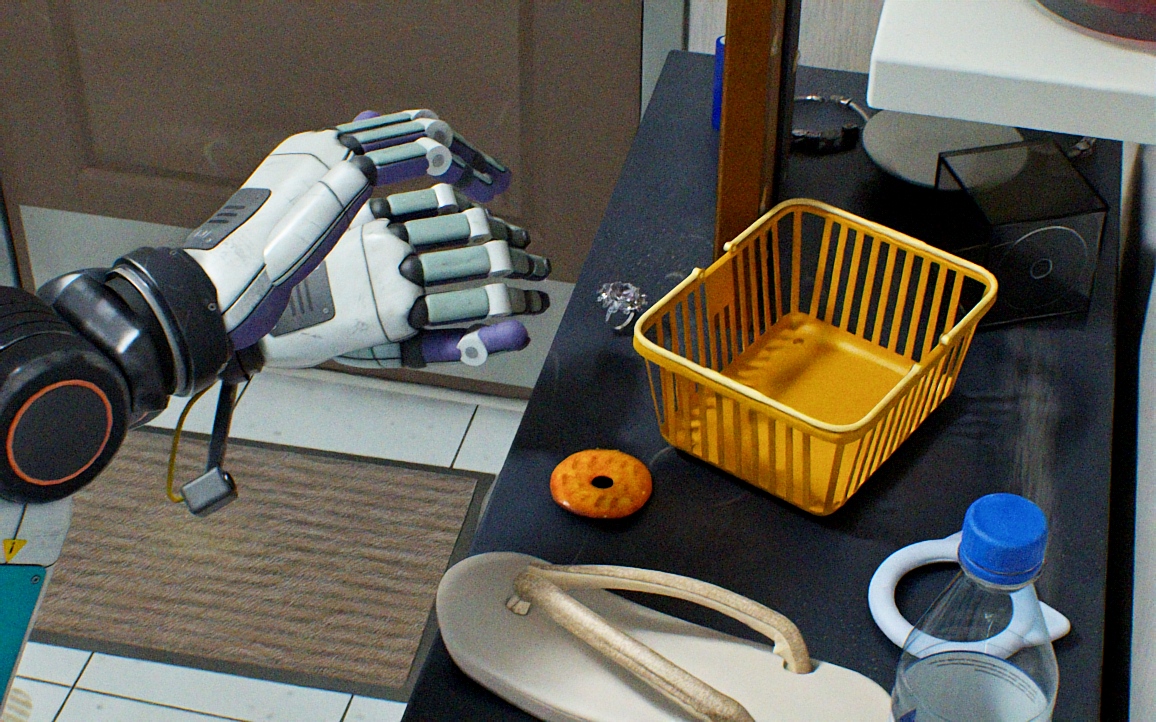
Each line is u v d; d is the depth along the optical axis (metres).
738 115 1.091
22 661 2.182
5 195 2.524
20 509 0.804
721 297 1.105
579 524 1.049
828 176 1.311
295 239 0.843
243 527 2.345
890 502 1.063
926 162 1.310
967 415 1.120
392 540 2.328
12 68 2.398
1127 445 1.191
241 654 2.185
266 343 1.059
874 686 0.903
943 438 1.104
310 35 2.268
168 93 2.366
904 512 1.057
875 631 0.989
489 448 2.465
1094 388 1.139
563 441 1.102
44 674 2.167
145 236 2.509
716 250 1.156
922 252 1.105
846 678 0.909
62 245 2.552
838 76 1.413
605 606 0.974
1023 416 1.119
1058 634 0.975
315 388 2.556
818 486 1.067
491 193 0.898
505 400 2.532
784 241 1.252
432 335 1.053
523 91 2.249
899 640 0.972
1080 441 1.102
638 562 1.027
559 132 2.269
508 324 1.038
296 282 0.849
